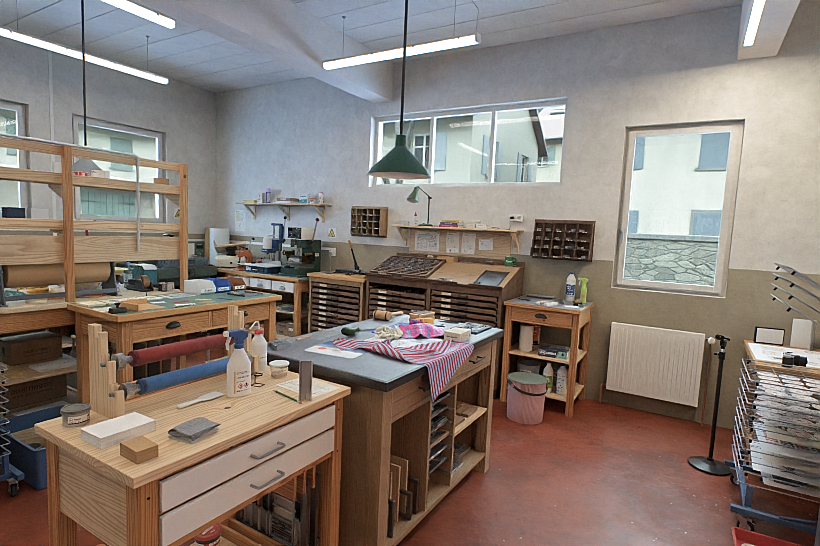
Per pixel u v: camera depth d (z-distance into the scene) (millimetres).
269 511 1909
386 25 4272
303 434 1660
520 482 2852
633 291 4126
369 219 5439
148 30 4629
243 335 1699
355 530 1989
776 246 3596
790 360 2849
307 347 2270
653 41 3932
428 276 4556
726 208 3785
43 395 3391
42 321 3044
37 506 2407
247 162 6532
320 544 1889
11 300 2944
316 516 1840
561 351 3980
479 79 4731
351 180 5630
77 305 3056
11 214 2998
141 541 1190
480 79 4726
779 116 3539
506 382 4180
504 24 4139
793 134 3504
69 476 1375
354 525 1990
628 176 4136
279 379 1908
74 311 3197
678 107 3869
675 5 3669
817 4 3391
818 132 3431
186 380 1635
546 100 4466
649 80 3964
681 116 3862
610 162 4158
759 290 3667
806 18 3426
